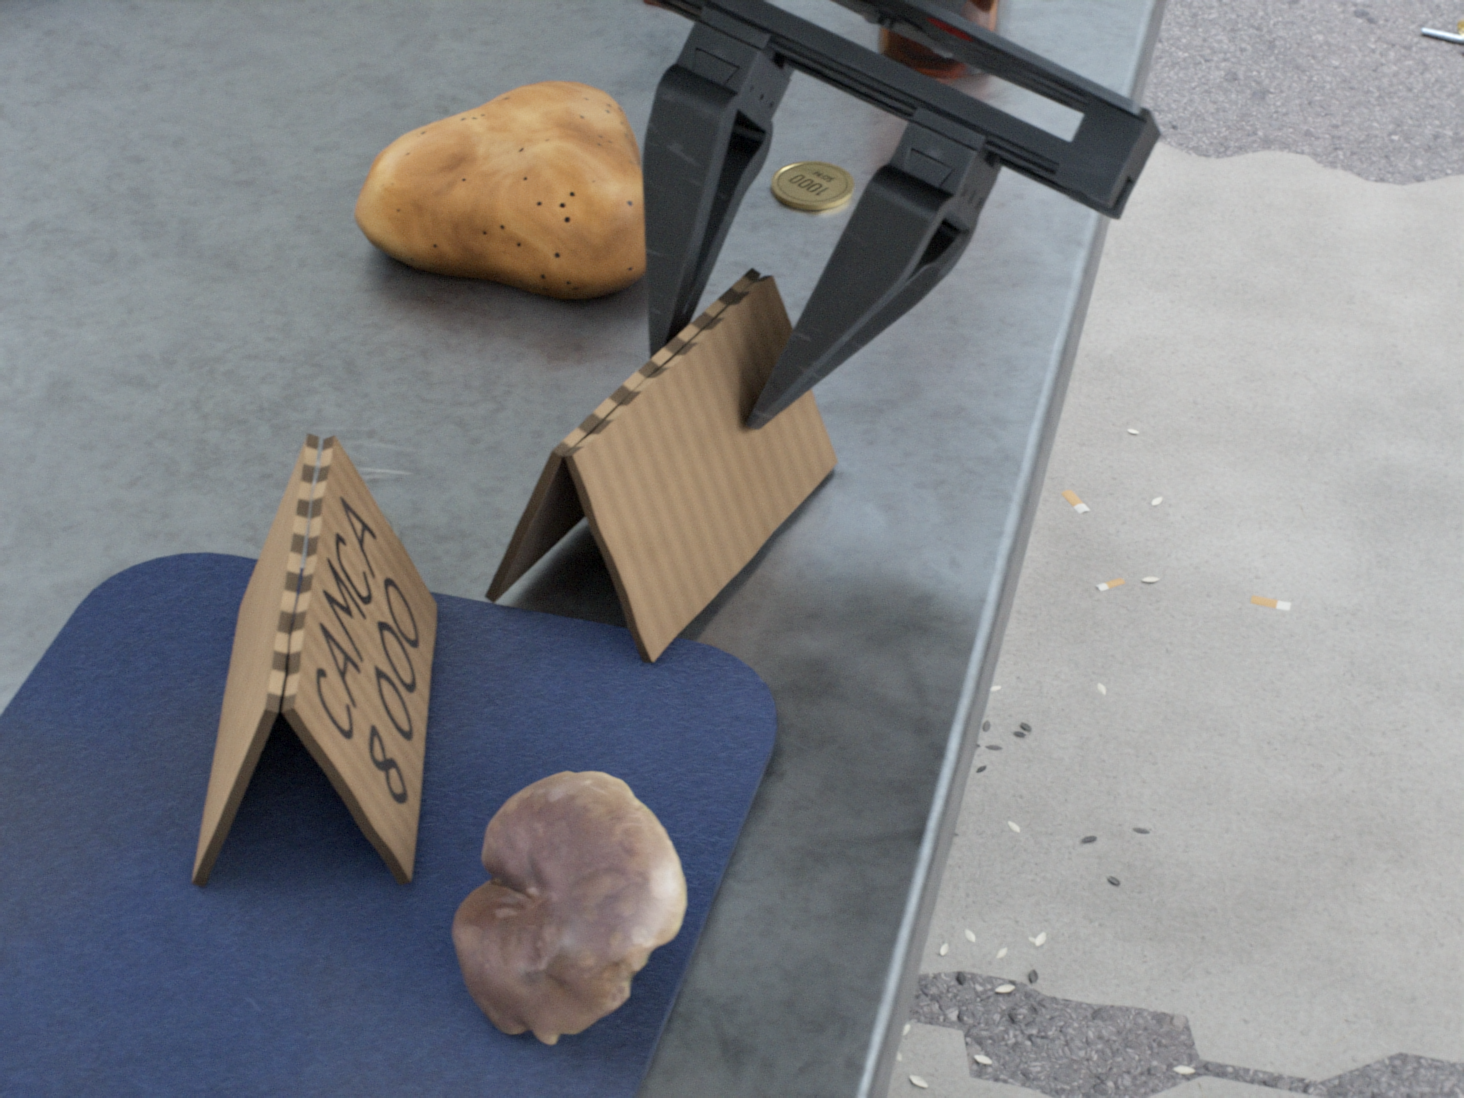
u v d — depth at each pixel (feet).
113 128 3.003
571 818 1.984
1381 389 7.969
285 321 2.726
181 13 3.198
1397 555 7.396
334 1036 2.015
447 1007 2.037
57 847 2.160
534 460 2.557
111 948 2.079
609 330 2.718
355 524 2.246
